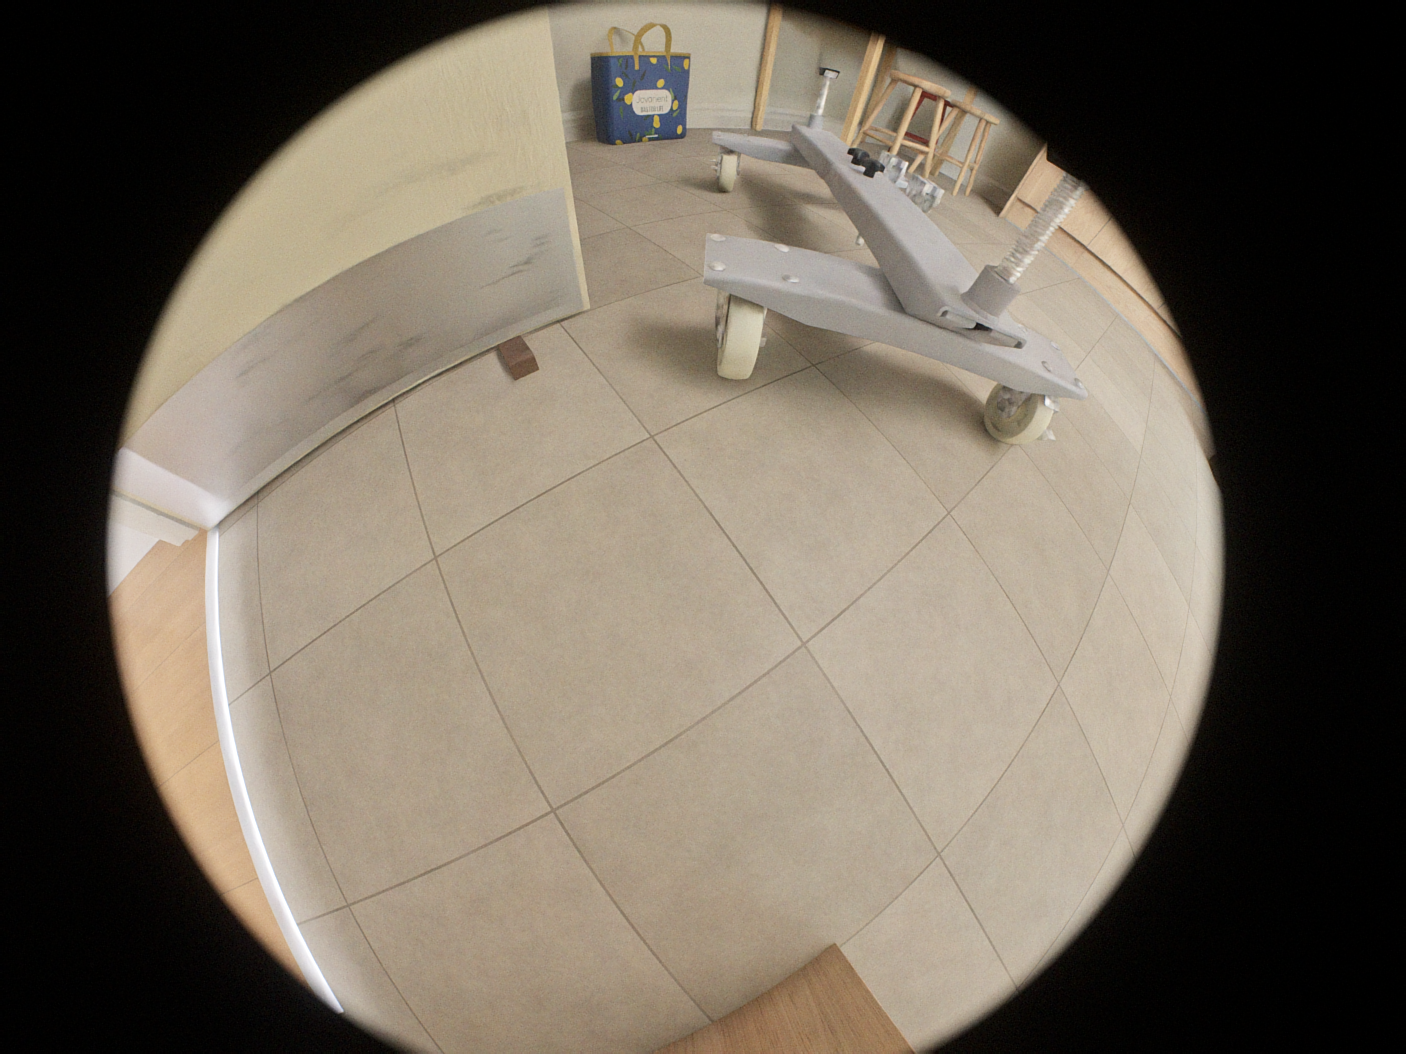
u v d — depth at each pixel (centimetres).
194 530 33.7
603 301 50.4
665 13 63.7
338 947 18.8
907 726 29.8
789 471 39.4
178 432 22.2
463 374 44.2
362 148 16.3
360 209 20.8
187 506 28.5
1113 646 32.3
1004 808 26.0
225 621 30.2
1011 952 19.3
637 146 95.3
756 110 113.1
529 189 28.5
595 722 29.8
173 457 23.3
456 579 33.9
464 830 25.5
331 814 24.3
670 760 28.8
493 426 40.7
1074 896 20.6
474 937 21.6
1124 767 25.9
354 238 22.7
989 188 124.7
